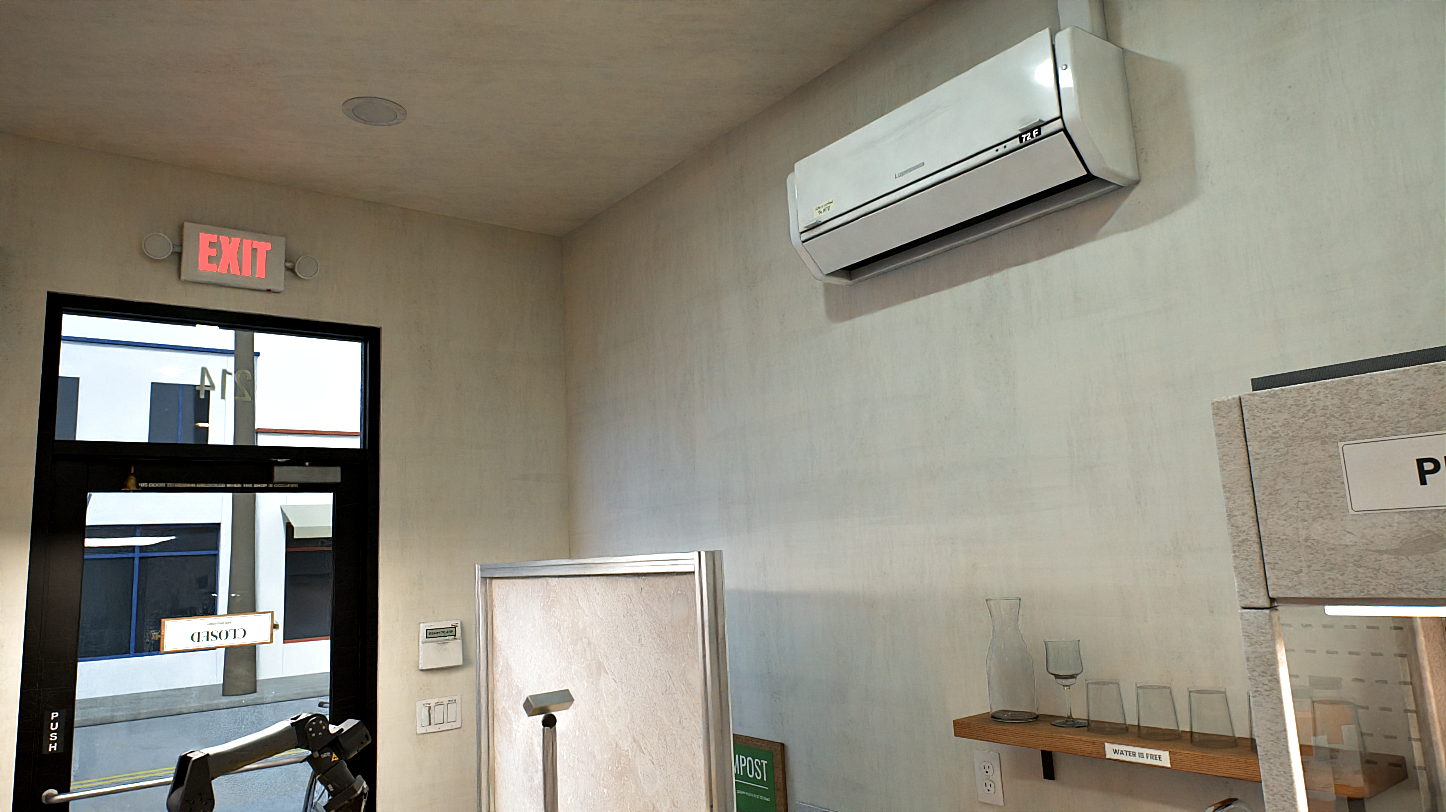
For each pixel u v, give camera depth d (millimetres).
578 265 3794
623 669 2172
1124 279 1915
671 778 1984
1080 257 1998
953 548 2219
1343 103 1614
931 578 2266
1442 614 943
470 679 3390
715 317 3029
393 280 3452
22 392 2717
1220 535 1735
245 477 3110
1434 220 1500
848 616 2479
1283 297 1672
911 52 2418
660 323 3286
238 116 2765
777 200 2814
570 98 2759
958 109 2015
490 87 2672
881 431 2424
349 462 3328
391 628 3248
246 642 2978
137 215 2972
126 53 2408
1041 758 2002
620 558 2132
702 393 3062
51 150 2857
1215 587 1737
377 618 3244
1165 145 1863
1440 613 944
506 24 2365
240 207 3166
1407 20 1546
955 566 2212
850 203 2262
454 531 3442
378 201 3452
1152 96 1890
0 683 2582
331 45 2419
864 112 2542
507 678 2707
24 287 2760
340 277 3335
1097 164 1828
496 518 3550
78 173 2891
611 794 2186
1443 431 898
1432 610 950
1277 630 1014
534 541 3631
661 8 2331
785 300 2758
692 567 1892
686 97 2789
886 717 2354
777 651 2696
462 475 3495
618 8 2321
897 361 2394
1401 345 1526
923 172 2084
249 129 2849
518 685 2642
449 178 3280
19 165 2801
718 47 2523
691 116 2911
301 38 2381
